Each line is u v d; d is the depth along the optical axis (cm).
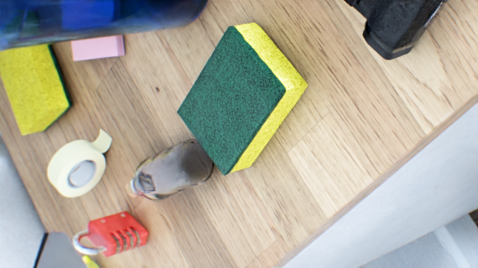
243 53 60.9
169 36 71.3
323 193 62.1
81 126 82.2
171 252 75.4
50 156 87.0
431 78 54.5
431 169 75.1
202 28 68.4
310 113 61.9
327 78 60.3
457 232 135.3
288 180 64.3
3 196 91.5
